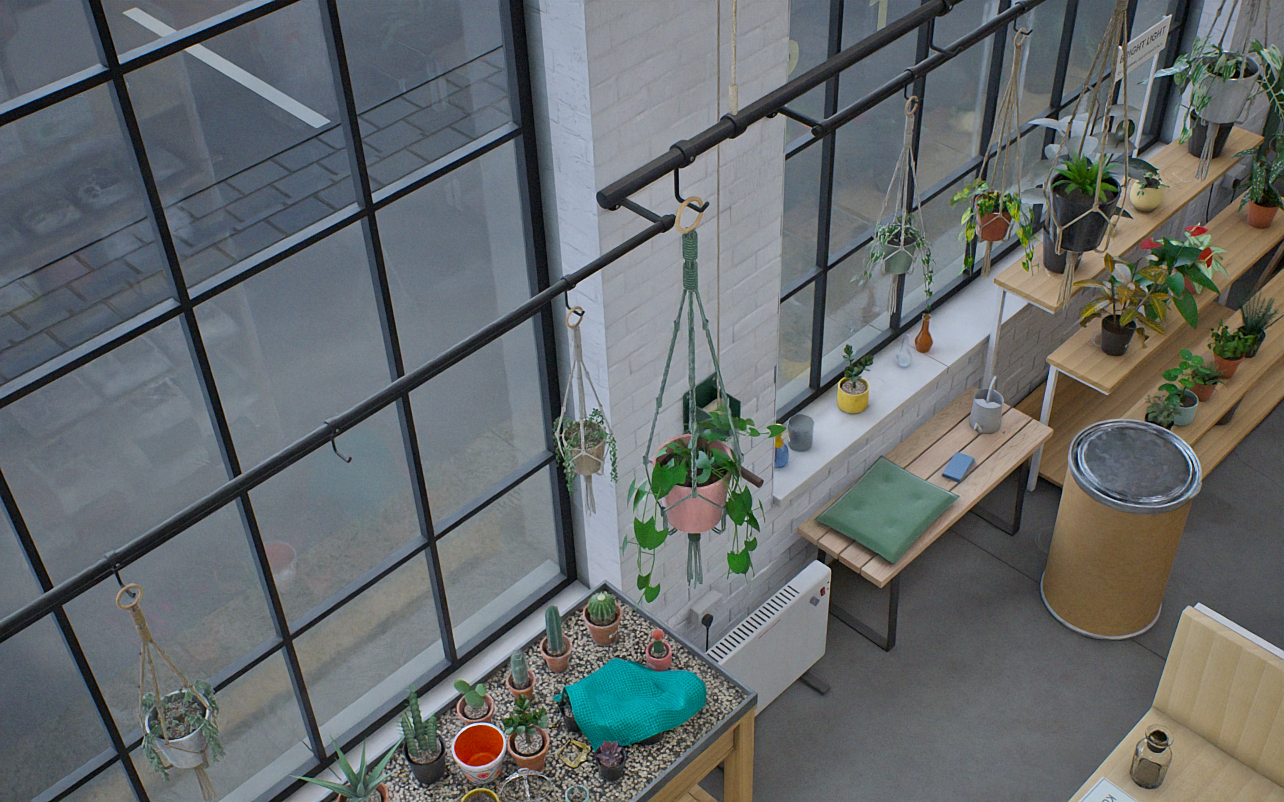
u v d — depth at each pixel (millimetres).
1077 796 2744
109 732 3410
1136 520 4683
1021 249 5787
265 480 3401
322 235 3185
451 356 3078
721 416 2326
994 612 5183
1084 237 2930
